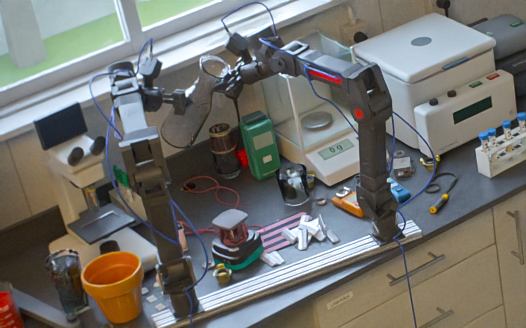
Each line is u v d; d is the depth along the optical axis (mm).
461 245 3320
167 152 3549
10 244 3358
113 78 3001
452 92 3439
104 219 3187
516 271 3474
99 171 3087
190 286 2930
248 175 3552
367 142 2980
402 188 3327
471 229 3320
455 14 3952
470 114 3470
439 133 3434
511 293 3494
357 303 3187
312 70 2988
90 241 3108
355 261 3108
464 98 3440
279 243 3226
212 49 3410
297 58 2873
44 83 3312
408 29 3640
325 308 3133
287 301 3014
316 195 3405
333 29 3715
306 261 3108
